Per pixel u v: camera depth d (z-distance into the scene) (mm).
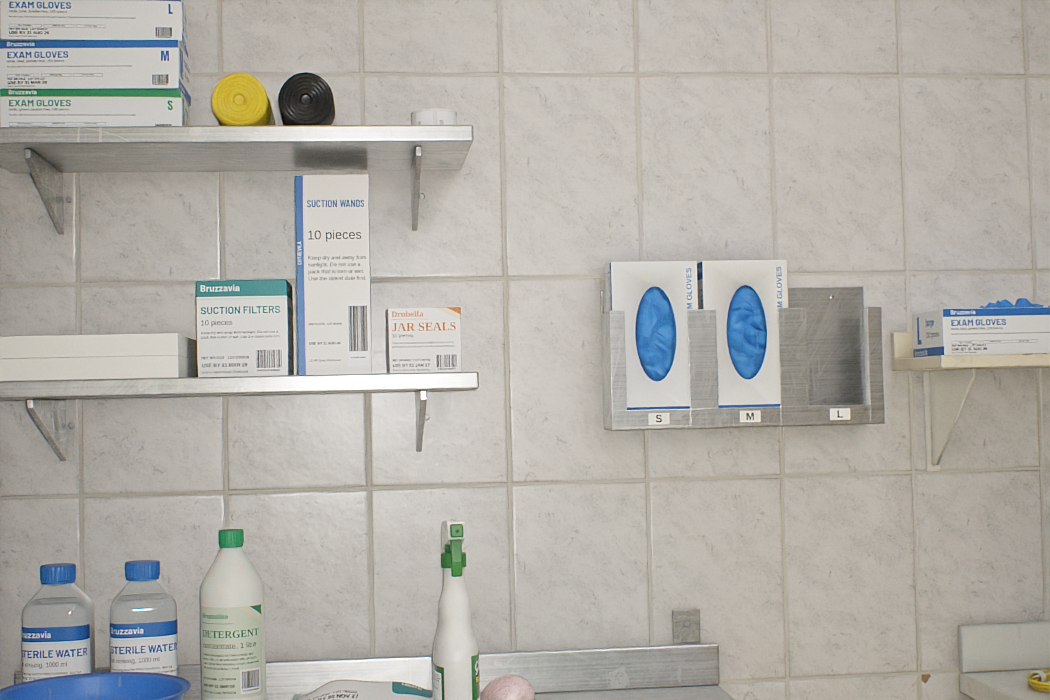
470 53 2128
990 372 2194
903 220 2190
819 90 2183
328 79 2105
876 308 2101
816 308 2166
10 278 2046
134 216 2068
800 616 2148
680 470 2137
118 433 2054
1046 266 2210
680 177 2155
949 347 2018
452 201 2117
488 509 2105
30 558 2034
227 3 2094
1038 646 2166
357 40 2112
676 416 2063
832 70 2186
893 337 2168
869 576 2161
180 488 2060
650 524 2131
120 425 2055
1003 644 2161
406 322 1963
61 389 1814
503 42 2135
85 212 2061
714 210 2158
